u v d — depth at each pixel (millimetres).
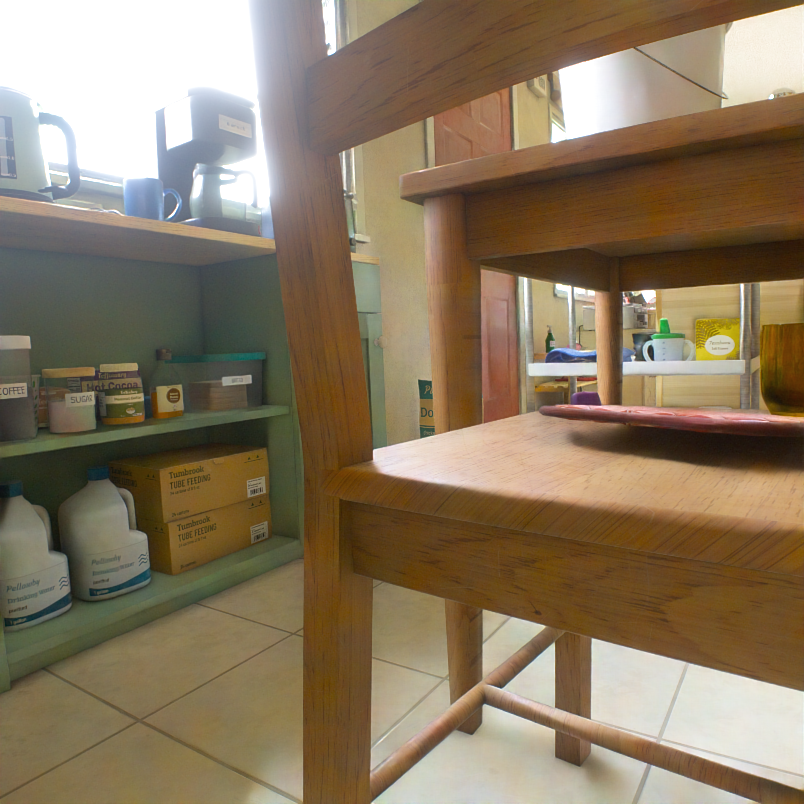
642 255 1366
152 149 1426
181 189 1466
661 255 1344
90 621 1101
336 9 2177
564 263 1133
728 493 296
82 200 1410
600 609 306
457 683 837
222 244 1359
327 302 392
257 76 381
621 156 629
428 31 302
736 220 610
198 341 1673
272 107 378
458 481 350
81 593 1190
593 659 1022
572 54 260
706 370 1443
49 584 1104
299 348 405
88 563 1178
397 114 324
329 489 407
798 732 794
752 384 1721
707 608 273
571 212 701
